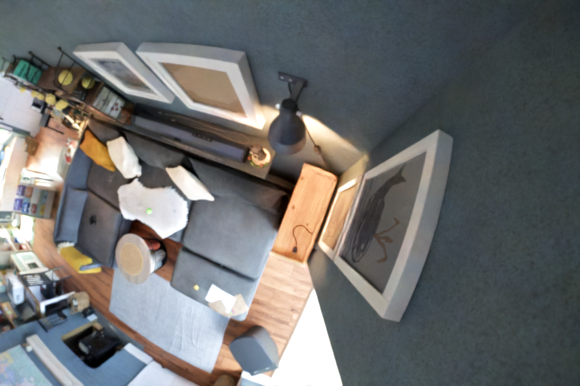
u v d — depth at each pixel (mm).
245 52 366
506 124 125
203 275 1761
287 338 2100
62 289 1920
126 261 1724
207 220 1804
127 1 227
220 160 947
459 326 117
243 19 271
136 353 1957
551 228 69
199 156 1685
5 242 1679
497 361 69
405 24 187
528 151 98
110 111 847
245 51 362
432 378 111
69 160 1956
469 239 147
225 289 1753
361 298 318
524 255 85
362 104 415
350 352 261
